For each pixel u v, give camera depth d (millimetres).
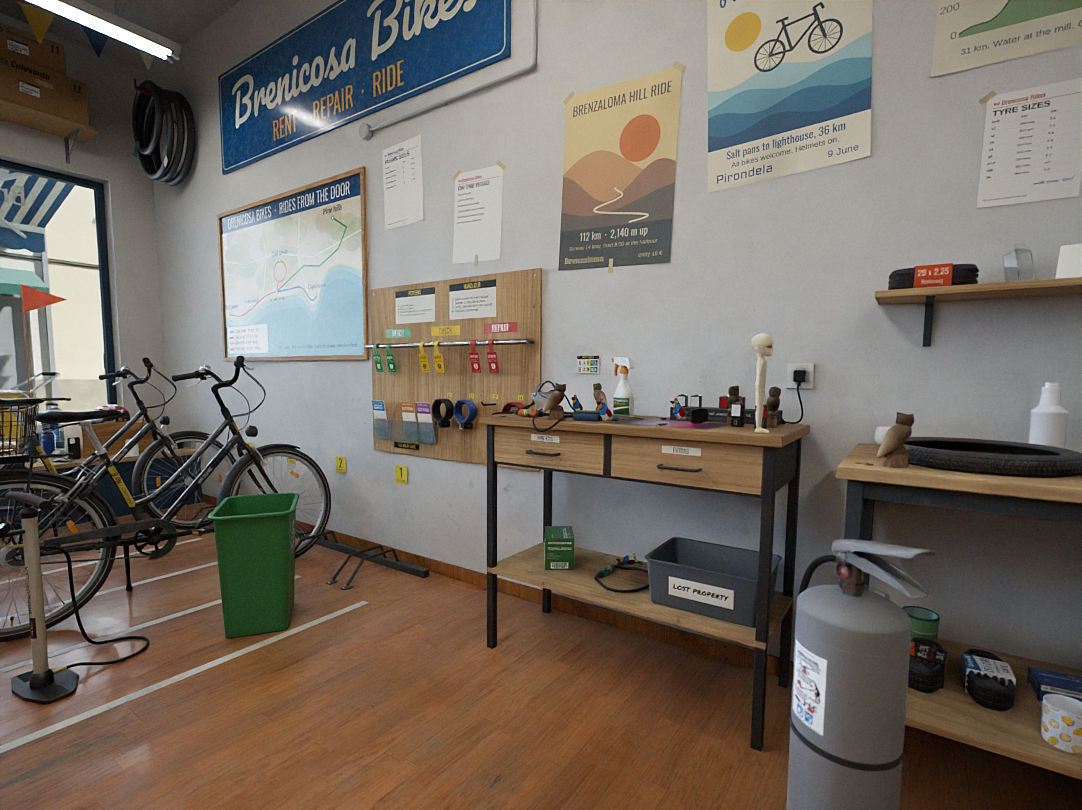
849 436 1726
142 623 2249
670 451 1610
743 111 1838
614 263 2149
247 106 3562
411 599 2516
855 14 1638
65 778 1391
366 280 3008
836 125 1686
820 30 1693
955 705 1275
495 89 2424
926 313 1585
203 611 2368
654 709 1704
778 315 1820
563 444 1826
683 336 2012
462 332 2617
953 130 1526
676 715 1675
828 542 1781
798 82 1737
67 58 3989
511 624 2274
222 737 1553
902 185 1602
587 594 1806
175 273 4363
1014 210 1465
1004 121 1462
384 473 3048
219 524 2062
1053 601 1475
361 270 3030
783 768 1452
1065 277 1312
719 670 1934
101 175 4192
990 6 1463
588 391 2259
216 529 2066
